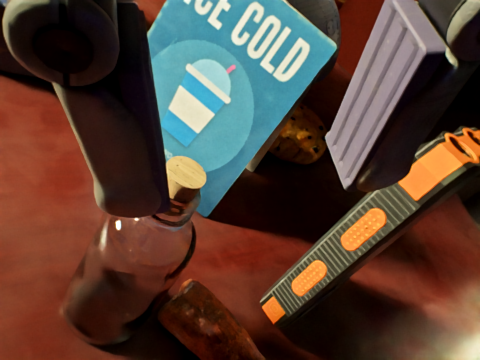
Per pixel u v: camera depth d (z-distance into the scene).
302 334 0.259
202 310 0.207
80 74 0.052
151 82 0.058
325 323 0.275
